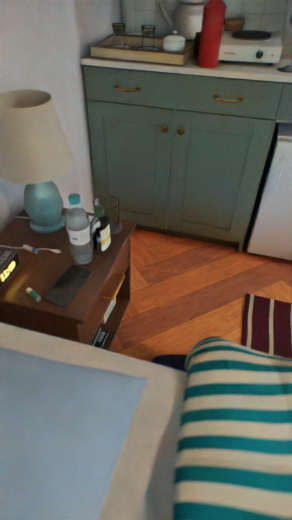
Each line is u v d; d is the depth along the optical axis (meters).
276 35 1.502
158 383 0.726
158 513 0.573
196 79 1.415
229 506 0.531
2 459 0.503
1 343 0.796
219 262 1.869
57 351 0.781
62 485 0.499
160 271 1.816
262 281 1.767
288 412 0.626
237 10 1.666
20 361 0.651
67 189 1.627
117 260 1.079
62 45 1.347
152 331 1.539
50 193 1.075
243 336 1.512
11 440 0.521
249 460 0.575
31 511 0.472
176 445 0.646
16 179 0.961
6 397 0.573
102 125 1.659
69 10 1.351
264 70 1.369
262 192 1.670
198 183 1.715
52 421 0.550
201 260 1.880
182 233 2.002
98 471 0.534
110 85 1.529
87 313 0.911
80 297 0.949
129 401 0.630
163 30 1.796
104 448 0.554
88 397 0.597
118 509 0.576
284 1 1.610
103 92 1.558
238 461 0.574
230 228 1.827
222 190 1.702
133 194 1.866
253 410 0.629
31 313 0.947
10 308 0.961
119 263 1.192
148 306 1.643
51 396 0.584
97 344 1.288
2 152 0.937
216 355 0.726
